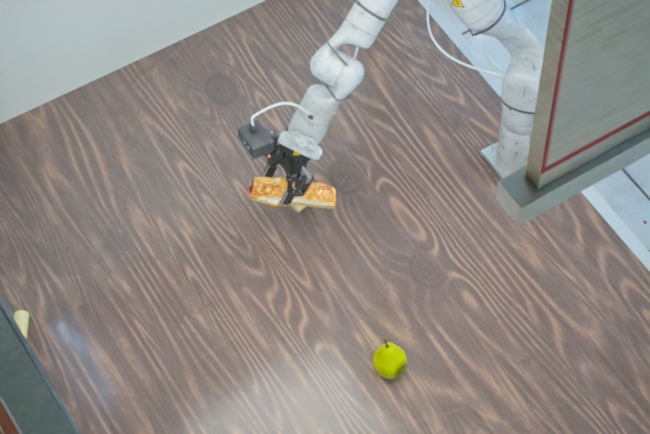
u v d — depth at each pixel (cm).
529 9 492.7
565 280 346.4
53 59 365.6
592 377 333.5
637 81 89.1
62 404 237.6
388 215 356.3
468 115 371.2
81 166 364.9
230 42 384.2
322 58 319.8
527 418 328.6
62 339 340.3
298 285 346.7
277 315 342.7
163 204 358.9
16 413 83.7
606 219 355.3
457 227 354.3
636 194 454.7
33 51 360.1
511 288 345.5
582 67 84.5
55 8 353.9
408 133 368.7
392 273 348.0
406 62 380.1
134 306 344.5
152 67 380.4
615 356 336.1
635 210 451.7
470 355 336.7
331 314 342.6
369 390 332.6
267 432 327.7
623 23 83.5
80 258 351.4
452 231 353.8
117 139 368.9
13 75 362.3
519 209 91.6
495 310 342.6
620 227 354.0
